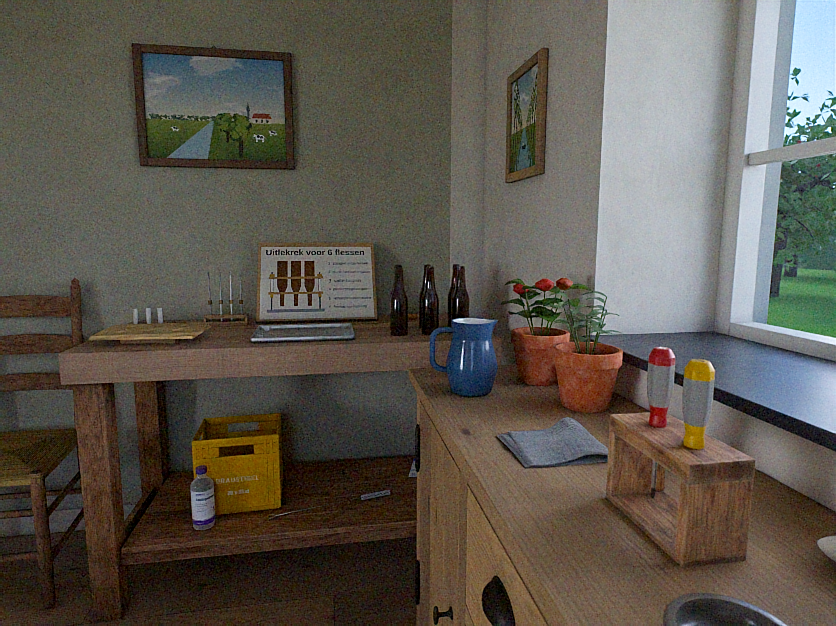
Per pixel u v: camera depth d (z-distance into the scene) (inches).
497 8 77.69
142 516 69.51
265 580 70.43
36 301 76.30
